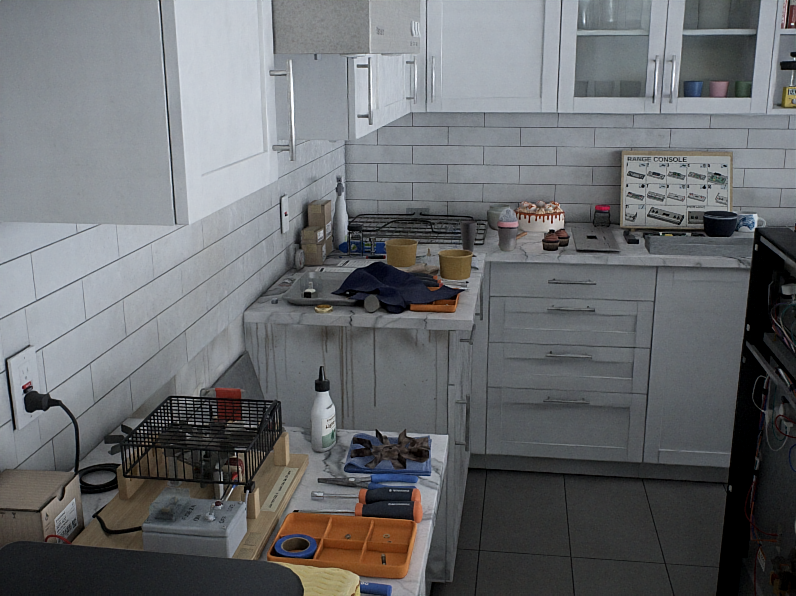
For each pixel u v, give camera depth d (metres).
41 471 1.332
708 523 3.180
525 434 3.466
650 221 3.624
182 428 1.402
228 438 1.364
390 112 2.937
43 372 1.456
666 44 3.267
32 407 1.387
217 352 2.309
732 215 3.437
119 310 1.727
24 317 1.395
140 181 1.178
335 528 1.356
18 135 1.185
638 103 3.335
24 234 1.387
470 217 3.702
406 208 3.822
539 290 3.299
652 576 2.860
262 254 2.675
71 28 1.137
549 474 3.554
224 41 1.326
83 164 1.183
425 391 2.504
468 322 2.433
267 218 2.716
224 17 1.322
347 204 3.928
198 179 1.213
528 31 3.331
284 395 2.567
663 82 3.303
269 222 2.739
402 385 2.508
